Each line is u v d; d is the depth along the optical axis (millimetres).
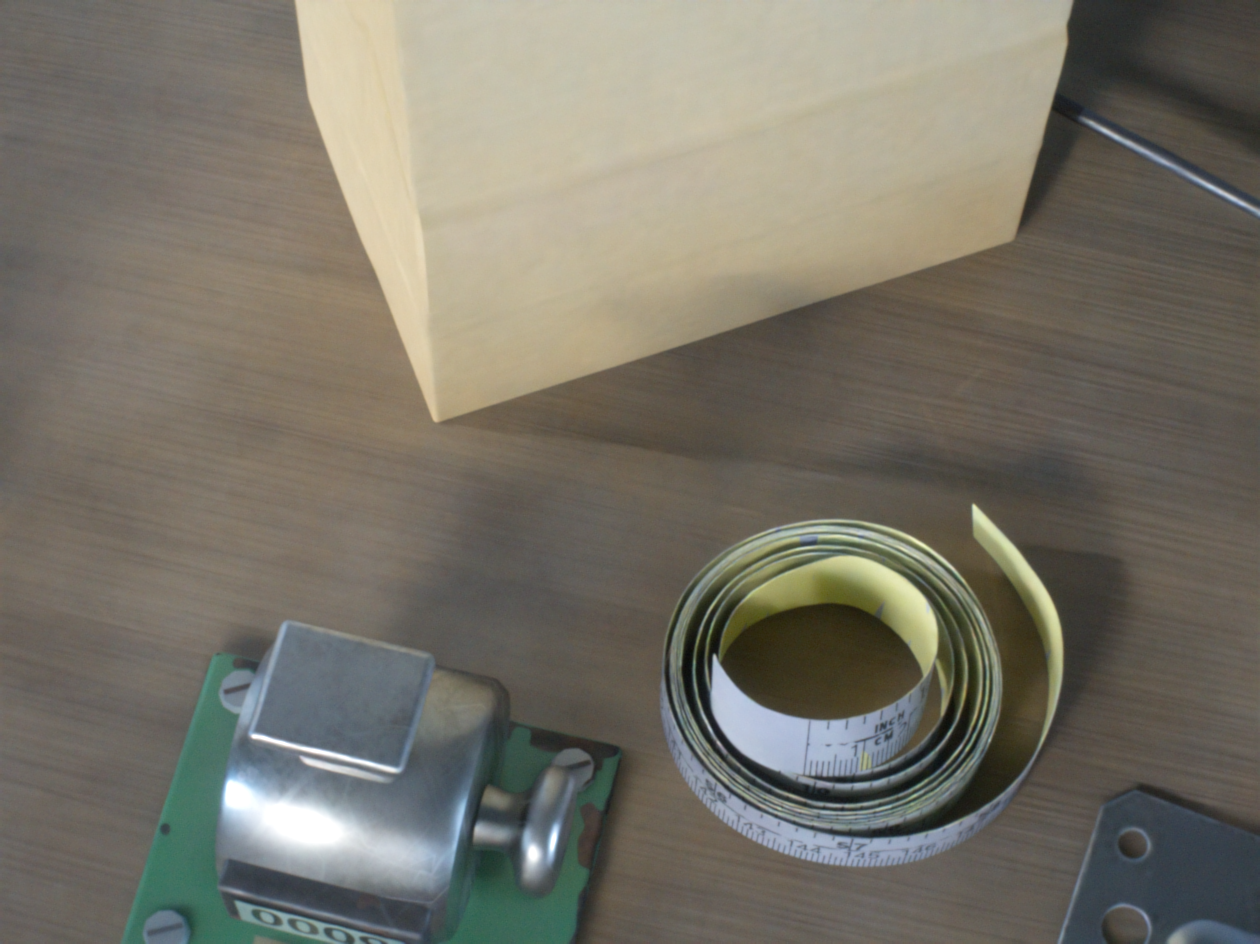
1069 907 435
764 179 444
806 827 429
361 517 468
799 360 485
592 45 397
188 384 480
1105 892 436
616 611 460
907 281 494
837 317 490
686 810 443
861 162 451
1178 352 488
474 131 404
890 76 433
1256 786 447
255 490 470
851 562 450
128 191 500
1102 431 480
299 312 488
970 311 491
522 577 463
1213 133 513
